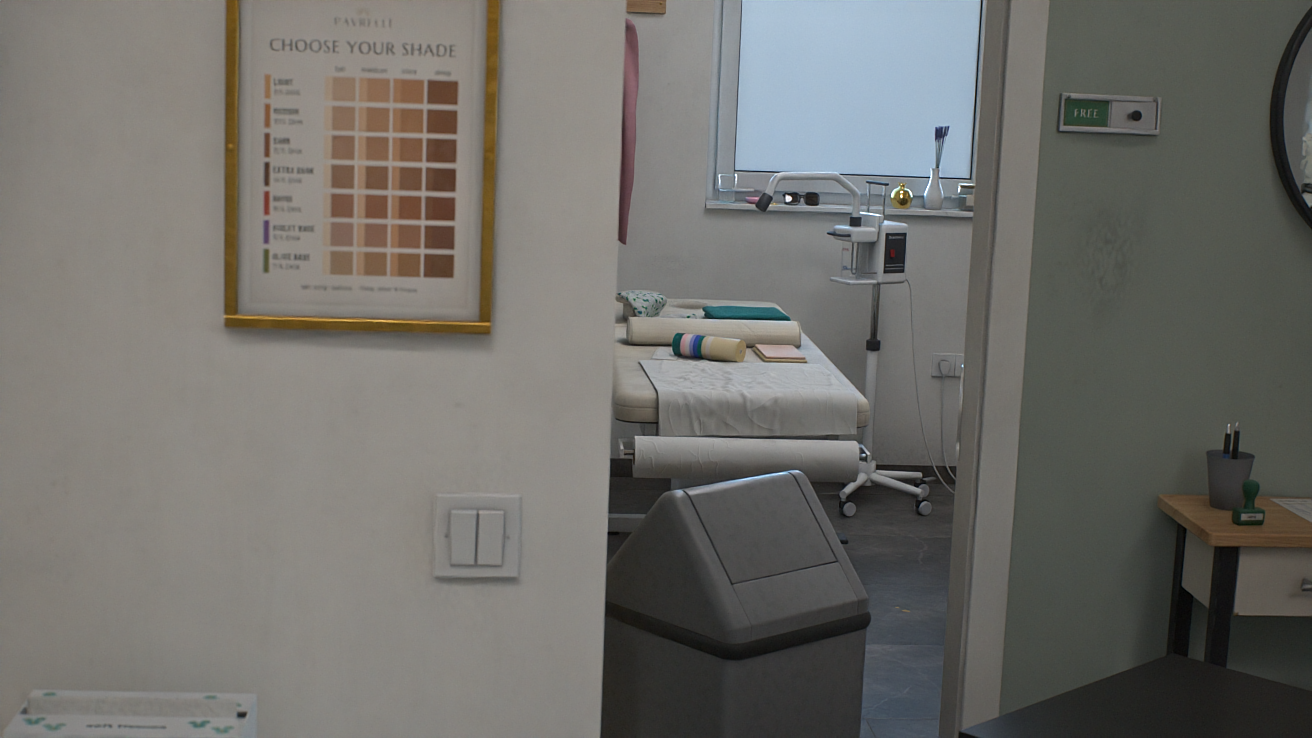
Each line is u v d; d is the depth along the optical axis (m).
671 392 5.028
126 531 1.975
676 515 3.402
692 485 5.902
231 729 1.858
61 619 1.985
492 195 1.926
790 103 7.285
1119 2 3.277
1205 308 3.376
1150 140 3.320
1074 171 3.320
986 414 3.366
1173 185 3.336
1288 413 3.419
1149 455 3.414
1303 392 3.414
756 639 3.355
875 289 6.972
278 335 1.952
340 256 1.936
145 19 1.892
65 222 1.919
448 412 1.977
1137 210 3.339
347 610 2.005
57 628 1.987
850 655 3.528
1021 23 3.257
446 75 1.914
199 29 1.897
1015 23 3.257
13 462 1.955
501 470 1.991
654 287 7.263
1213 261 3.363
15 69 1.891
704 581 3.360
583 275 1.963
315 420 1.969
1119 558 3.442
